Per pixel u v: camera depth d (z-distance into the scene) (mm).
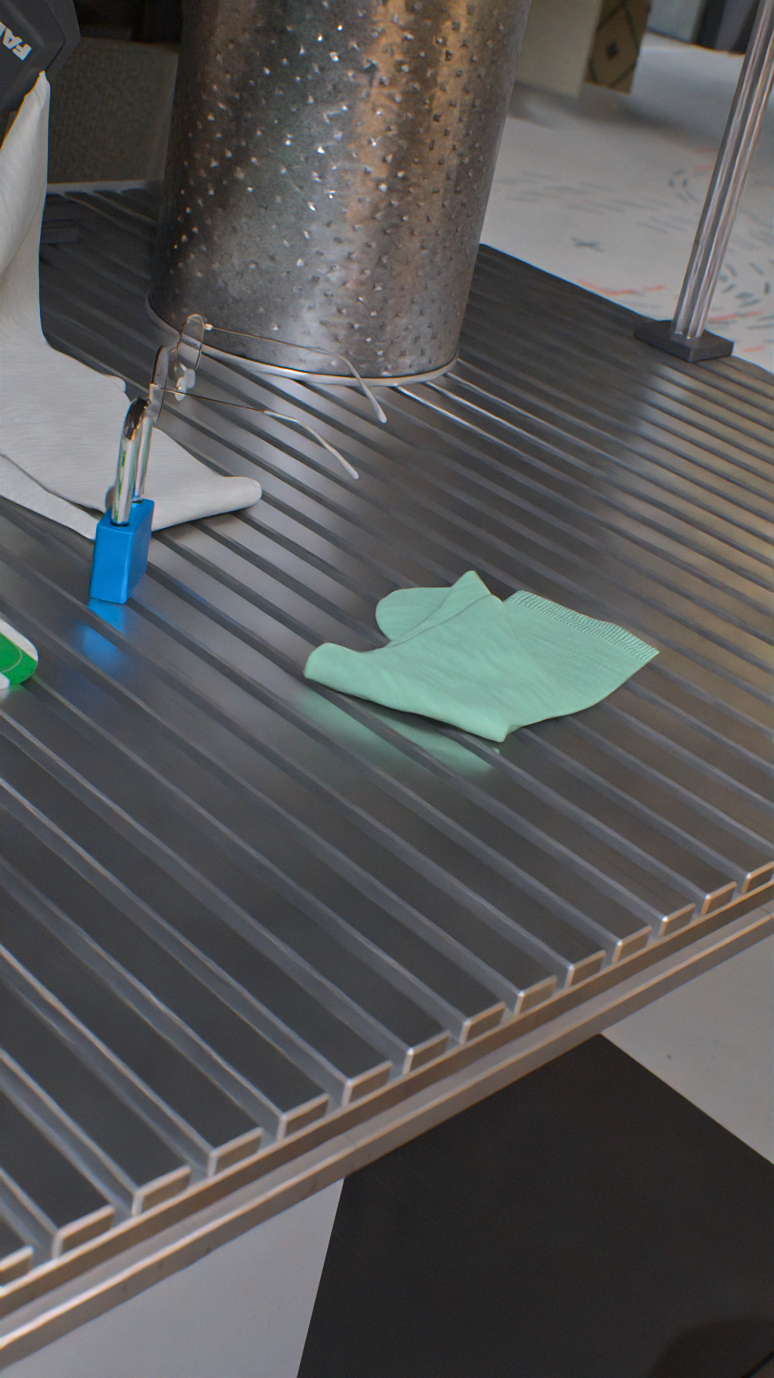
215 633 884
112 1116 584
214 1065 620
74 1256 548
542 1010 698
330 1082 625
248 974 660
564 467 1172
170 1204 573
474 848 768
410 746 827
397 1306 1404
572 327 1449
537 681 881
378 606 939
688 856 786
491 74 1169
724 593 1042
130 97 2681
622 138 6914
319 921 708
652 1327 1433
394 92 1133
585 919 732
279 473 1080
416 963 684
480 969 693
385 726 837
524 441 1200
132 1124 582
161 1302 1077
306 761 796
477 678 878
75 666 845
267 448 1106
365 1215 1481
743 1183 1599
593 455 1201
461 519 1067
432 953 691
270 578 949
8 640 833
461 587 939
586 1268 1475
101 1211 548
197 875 708
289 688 850
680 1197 1568
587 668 920
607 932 725
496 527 1064
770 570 1085
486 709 840
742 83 1352
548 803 815
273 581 947
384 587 965
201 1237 617
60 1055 604
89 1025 620
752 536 1127
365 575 974
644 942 736
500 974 688
